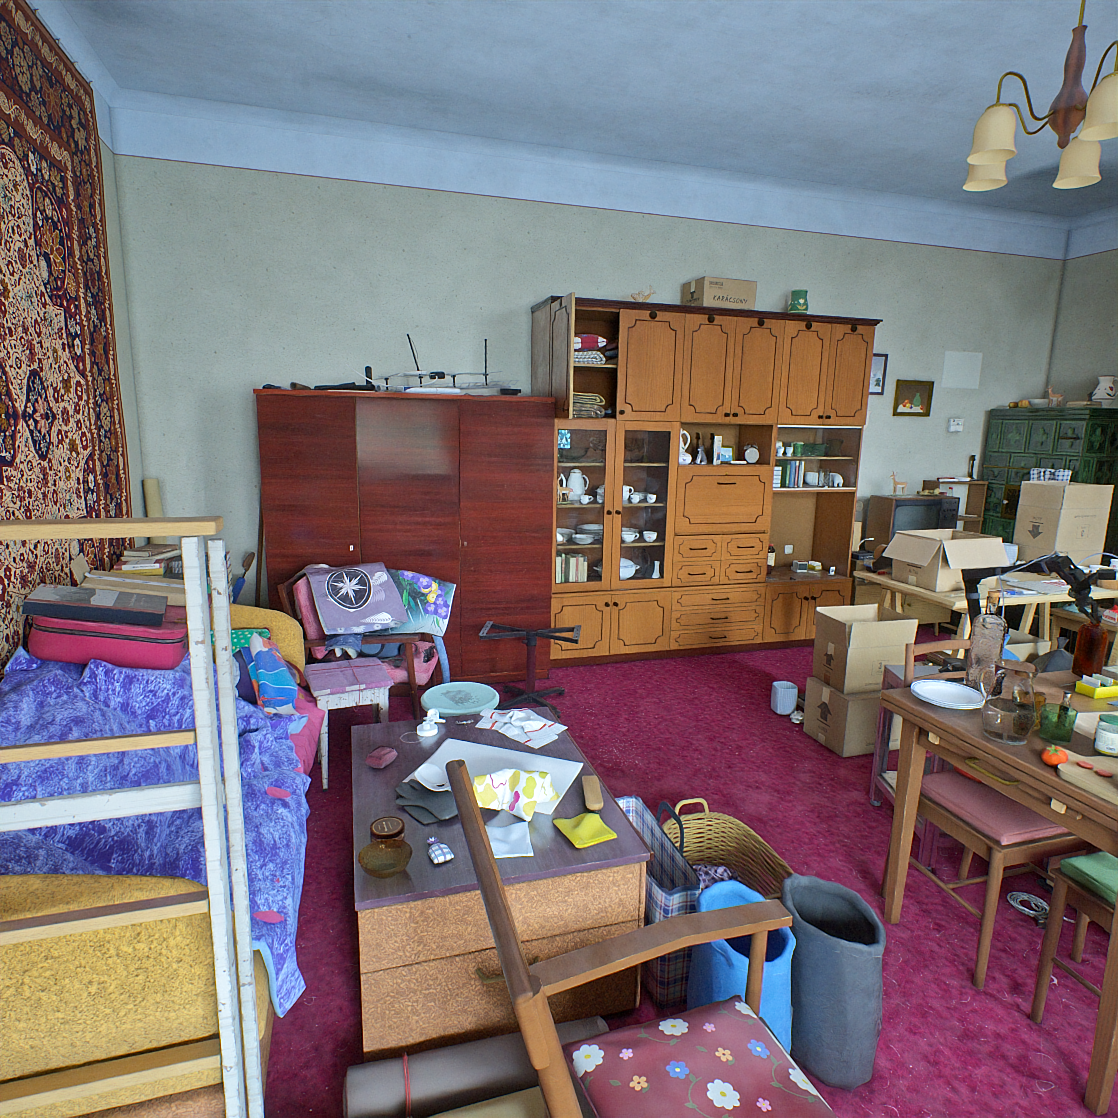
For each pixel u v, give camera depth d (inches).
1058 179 93.69
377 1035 65.15
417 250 164.46
